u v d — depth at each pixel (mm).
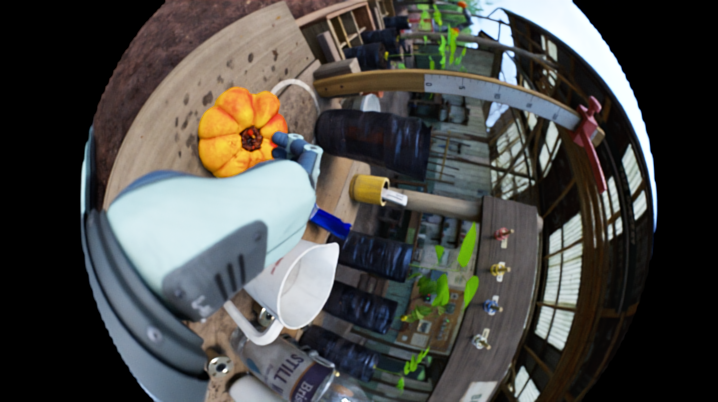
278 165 59
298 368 129
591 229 659
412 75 177
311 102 239
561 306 1083
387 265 319
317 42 294
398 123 196
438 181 3382
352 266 353
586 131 87
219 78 98
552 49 764
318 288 193
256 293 122
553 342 930
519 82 2777
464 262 268
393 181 3059
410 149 190
